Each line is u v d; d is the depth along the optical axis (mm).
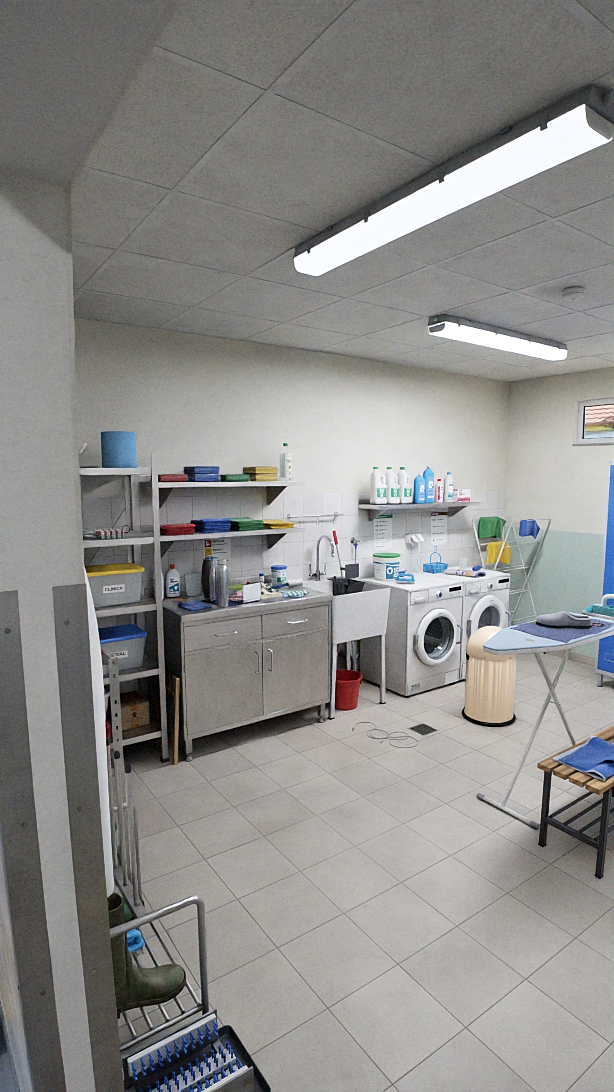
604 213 1979
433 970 1918
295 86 1334
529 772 3260
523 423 5527
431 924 2130
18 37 533
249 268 2569
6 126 679
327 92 1357
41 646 887
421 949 2012
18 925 904
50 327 846
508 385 5614
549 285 2765
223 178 1772
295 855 2546
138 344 3547
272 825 2774
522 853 2541
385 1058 1606
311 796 3033
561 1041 1641
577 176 1733
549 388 5271
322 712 3955
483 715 3899
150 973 1658
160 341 3624
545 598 5474
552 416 5270
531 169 1523
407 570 5080
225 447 3960
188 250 2353
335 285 2806
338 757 3465
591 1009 1745
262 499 4171
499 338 3559
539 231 2147
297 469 4314
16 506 846
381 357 4514
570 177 1740
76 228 2117
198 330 3665
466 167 1599
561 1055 1597
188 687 3326
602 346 4039
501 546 5490
